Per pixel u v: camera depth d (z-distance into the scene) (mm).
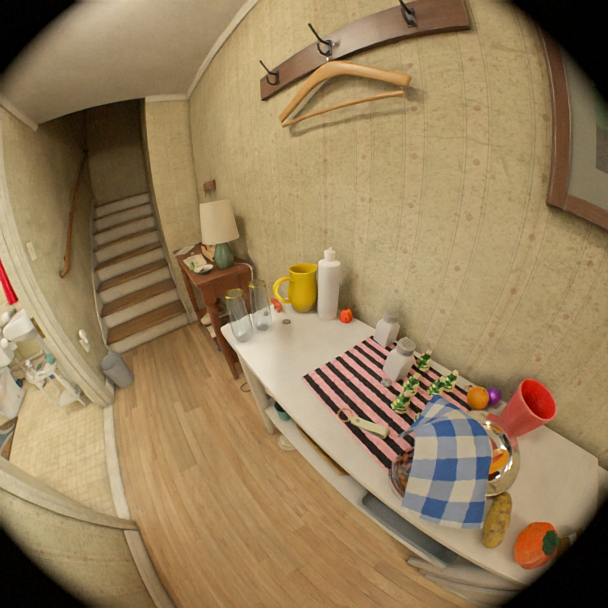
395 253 448
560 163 93
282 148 586
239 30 392
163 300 1899
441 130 241
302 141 512
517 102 103
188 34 377
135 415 1018
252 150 715
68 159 1008
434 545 252
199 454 866
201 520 551
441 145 258
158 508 551
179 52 494
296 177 599
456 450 141
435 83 191
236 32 408
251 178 801
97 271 1634
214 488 709
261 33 352
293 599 245
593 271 101
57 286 816
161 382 1295
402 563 326
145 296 1736
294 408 370
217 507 623
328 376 430
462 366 383
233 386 1301
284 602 231
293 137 529
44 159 583
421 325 454
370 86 285
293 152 559
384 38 176
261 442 957
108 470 639
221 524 550
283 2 215
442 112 219
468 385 344
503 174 194
